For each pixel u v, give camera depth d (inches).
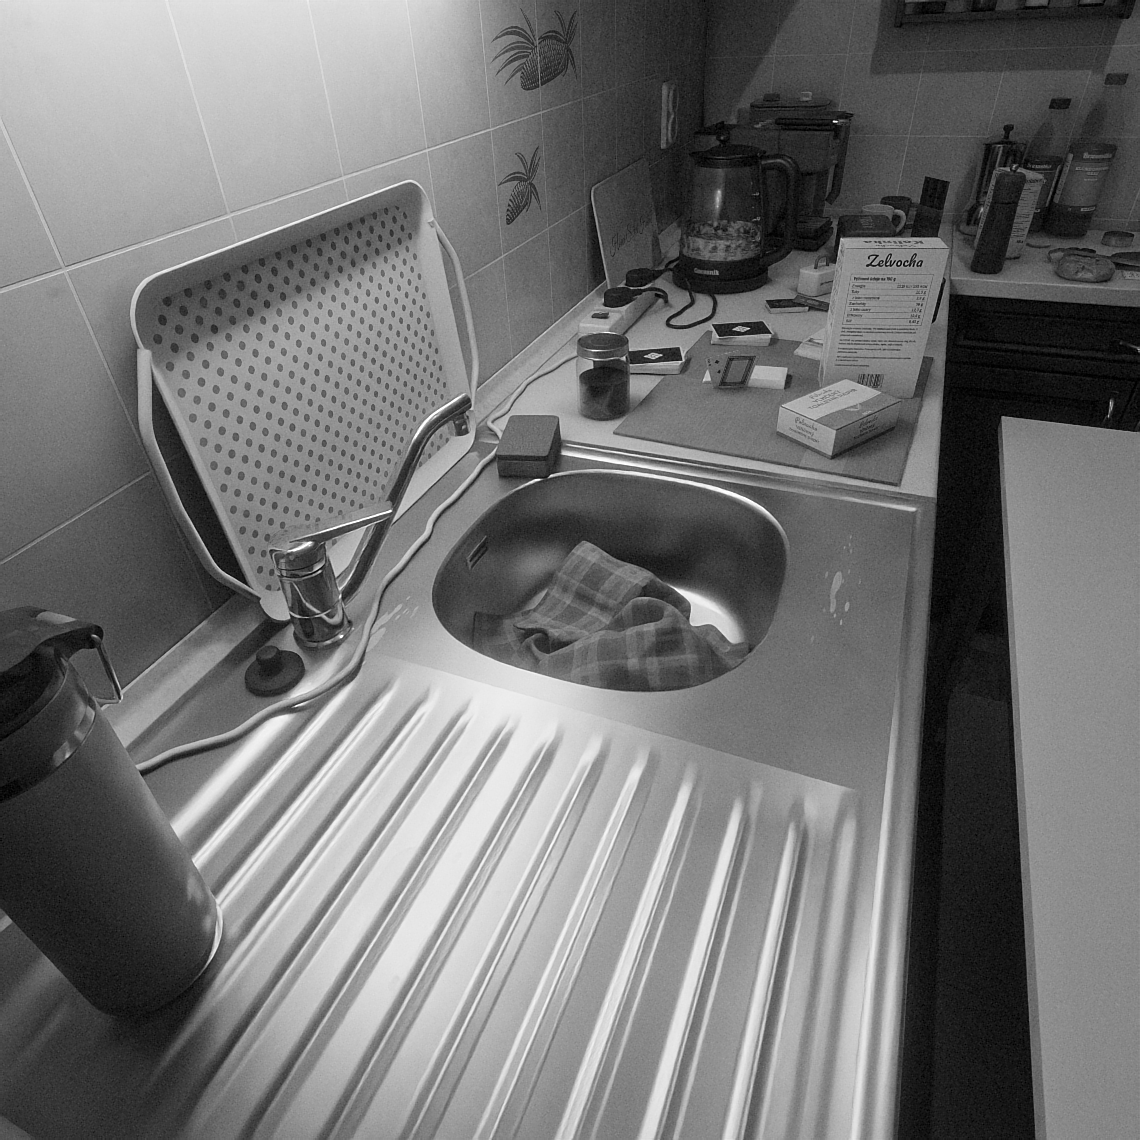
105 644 22.96
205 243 23.37
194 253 23.08
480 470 35.96
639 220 56.94
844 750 22.05
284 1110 15.60
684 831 20.31
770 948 17.72
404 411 33.62
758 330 46.53
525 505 35.37
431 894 19.27
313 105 26.27
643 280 52.08
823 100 63.40
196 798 21.85
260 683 24.95
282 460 27.36
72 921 14.55
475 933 18.40
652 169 60.08
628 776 21.92
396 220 31.41
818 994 16.89
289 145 25.64
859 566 28.91
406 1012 16.94
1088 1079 17.46
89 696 14.01
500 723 23.77
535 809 21.16
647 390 42.22
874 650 25.27
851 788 21.01
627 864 19.69
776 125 60.41
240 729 23.51
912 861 19.07
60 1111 15.72
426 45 31.24
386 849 20.37
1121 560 32.54
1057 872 21.49
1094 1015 18.52
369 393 31.28
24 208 18.43
